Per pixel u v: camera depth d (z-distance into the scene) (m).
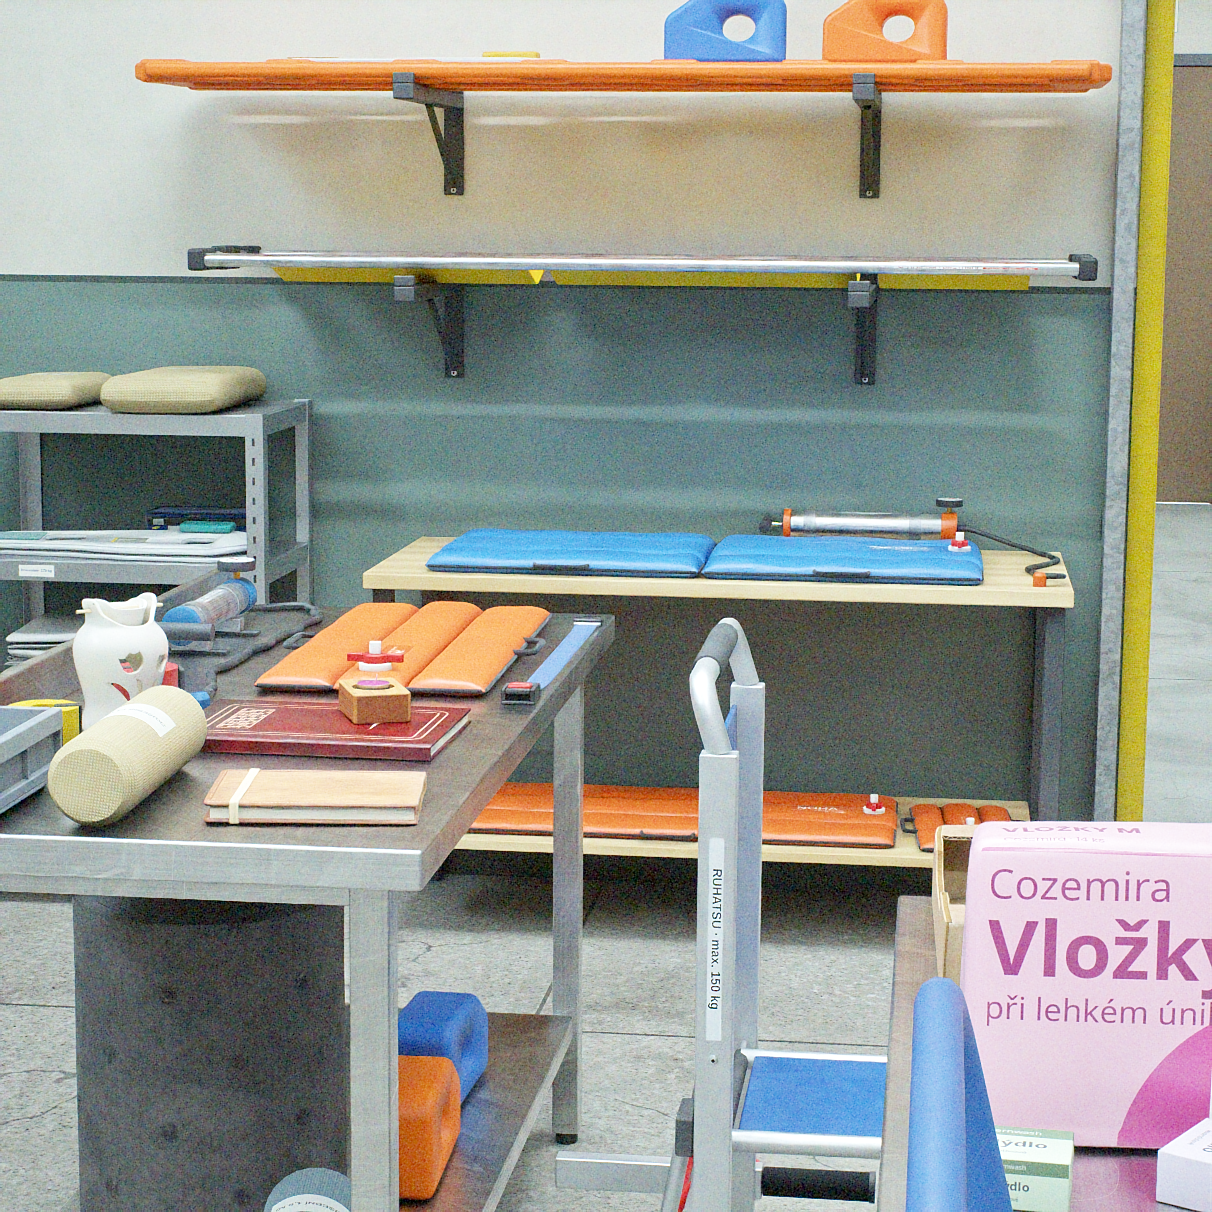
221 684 3.238
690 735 5.330
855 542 5.008
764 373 5.199
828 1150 2.533
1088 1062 1.699
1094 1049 1.697
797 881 5.348
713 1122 2.484
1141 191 5.048
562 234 5.208
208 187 5.286
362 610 3.680
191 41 5.245
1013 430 5.153
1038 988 1.693
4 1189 3.683
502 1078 3.560
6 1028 4.400
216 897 2.493
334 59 4.911
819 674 5.277
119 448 5.393
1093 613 5.187
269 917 2.912
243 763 2.782
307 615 3.788
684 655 5.306
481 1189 3.158
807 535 5.147
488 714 3.061
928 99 5.077
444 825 2.522
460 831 2.607
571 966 3.829
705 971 2.463
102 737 2.484
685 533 5.099
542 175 5.196
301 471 5.343
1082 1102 1.705
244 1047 2.914
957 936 1.987
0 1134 3.900
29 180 5.331
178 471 5.384
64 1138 3.885
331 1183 2.868
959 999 1.401
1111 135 5.043
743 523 5.250
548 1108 4.031
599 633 3.657
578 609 5.320
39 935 4.960
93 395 5.129
